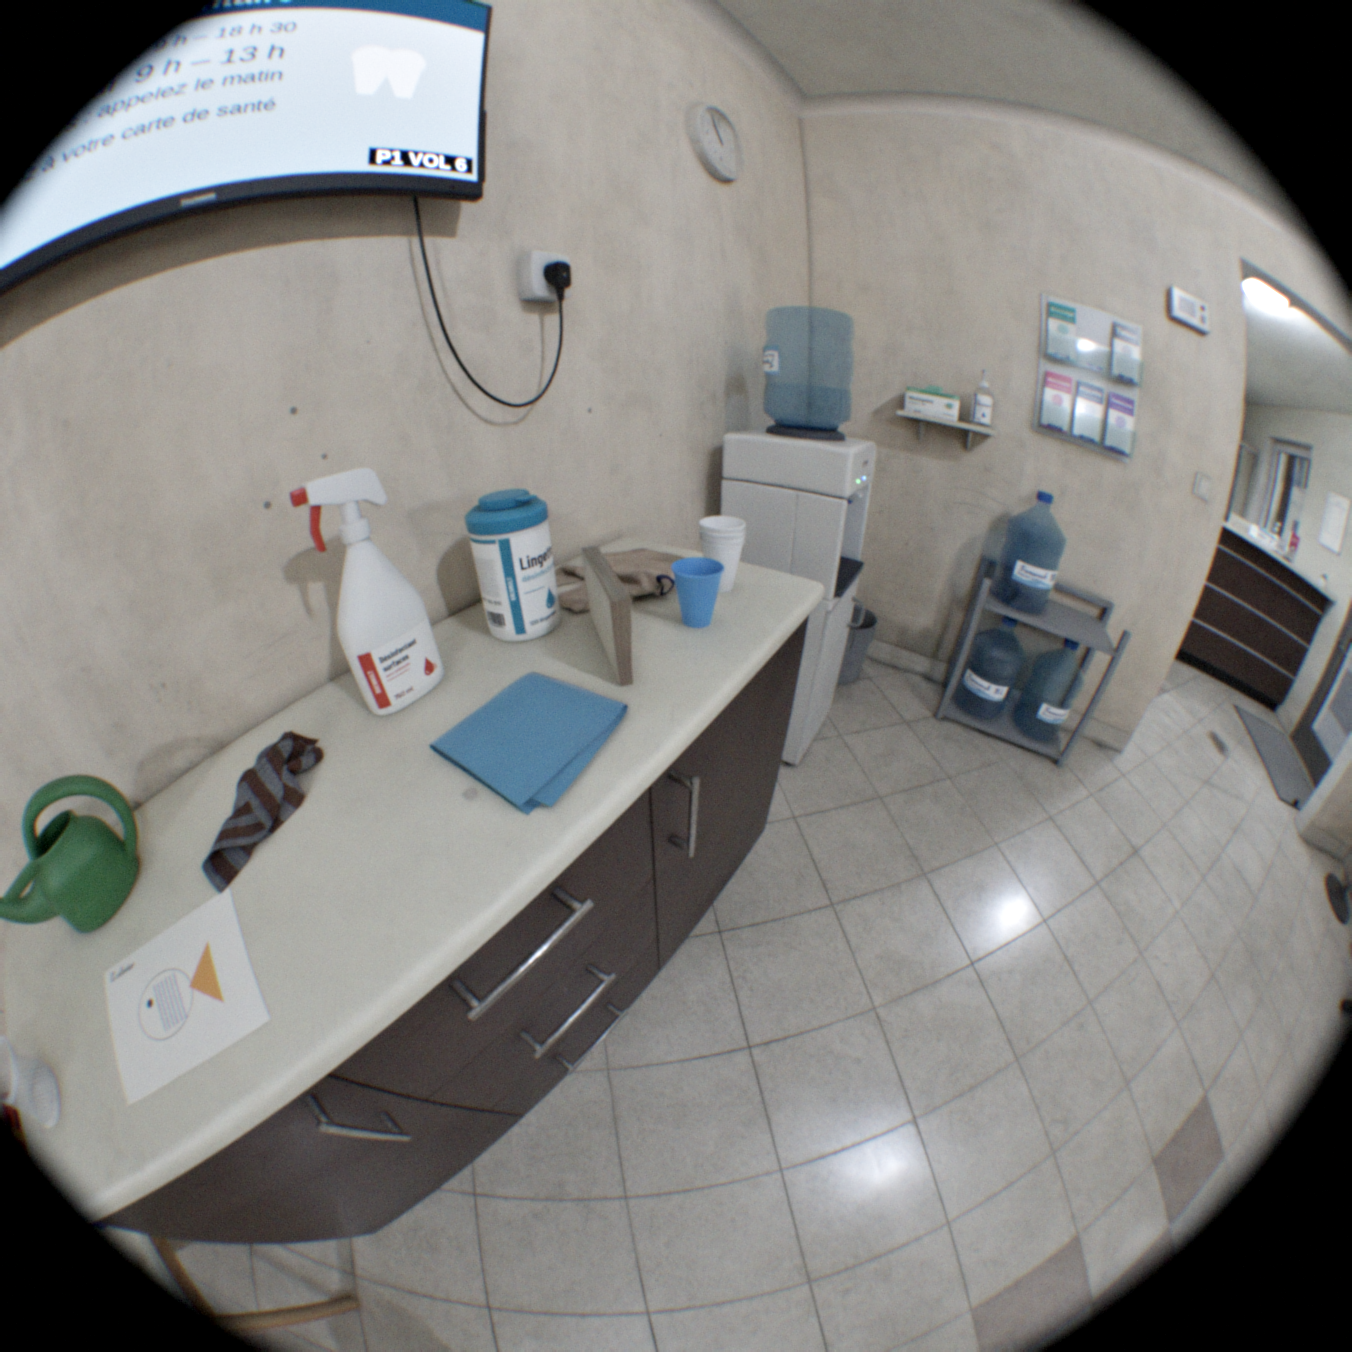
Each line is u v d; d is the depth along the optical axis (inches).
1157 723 52.40
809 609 27.12
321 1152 7.11
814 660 46.29
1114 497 37.76
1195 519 29.03
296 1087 5.97
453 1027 12.28
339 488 14.00
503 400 24.08
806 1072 25.79
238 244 8.20
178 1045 4.95
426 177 11.32
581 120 16.22
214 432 12.02
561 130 15.95
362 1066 8.83
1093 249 21.29
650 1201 17.22
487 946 12.69
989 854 40.73
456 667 21.75
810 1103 23.35
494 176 15.49
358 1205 8.56
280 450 15.08
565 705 18.55
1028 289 31.73
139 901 8.43
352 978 8.87
